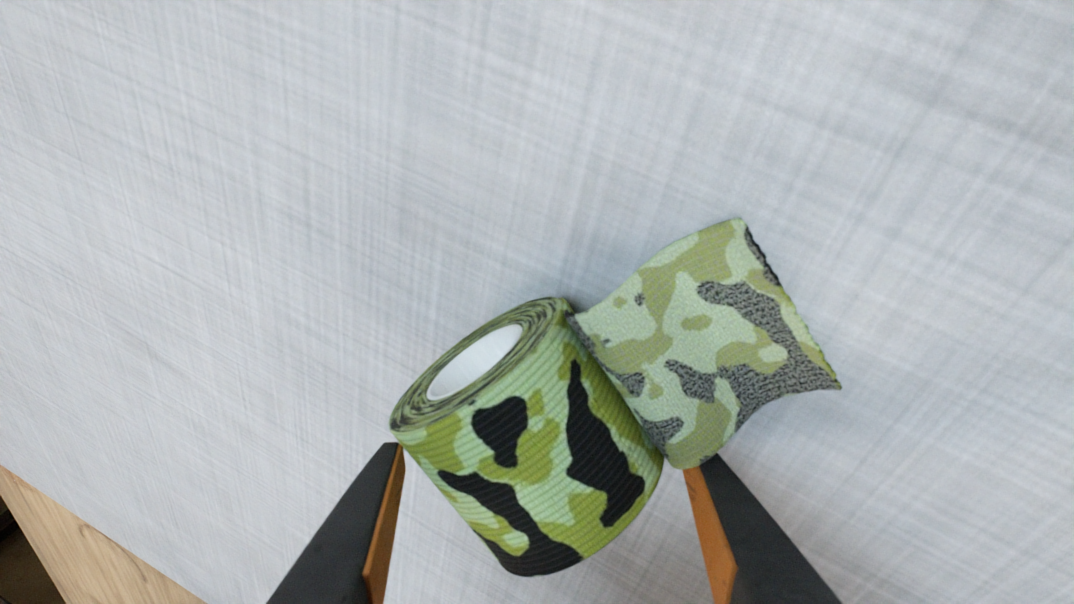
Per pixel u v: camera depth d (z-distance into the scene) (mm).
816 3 133
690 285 177
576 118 169
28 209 318
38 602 2737
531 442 169
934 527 188
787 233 161
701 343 180
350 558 154
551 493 172
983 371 158
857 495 194
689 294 178
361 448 303
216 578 497
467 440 167
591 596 286
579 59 160
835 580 217
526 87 170
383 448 193
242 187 240
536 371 168
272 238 249
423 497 302
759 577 150
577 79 163
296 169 223
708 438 181
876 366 169
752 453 203
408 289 231
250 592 480
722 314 179
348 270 240
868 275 158
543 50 163
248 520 408
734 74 147
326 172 218
